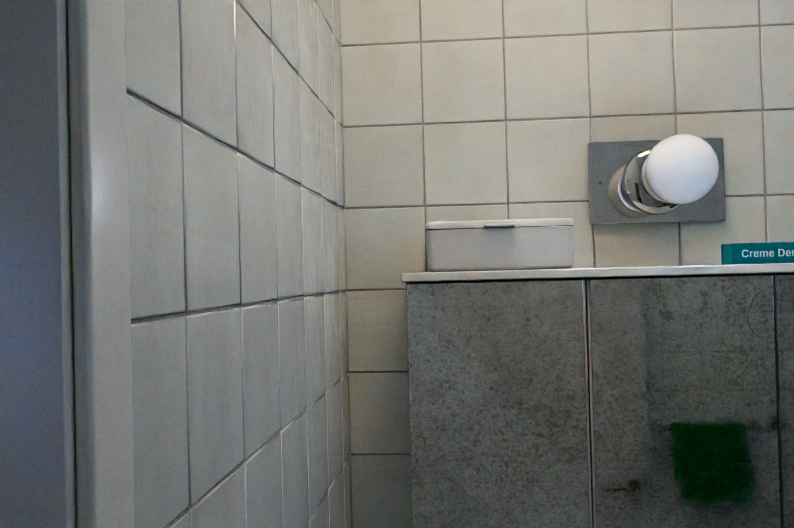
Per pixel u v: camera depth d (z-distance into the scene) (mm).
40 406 425
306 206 1106
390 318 1454
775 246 1300
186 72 631
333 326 1307
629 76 1426
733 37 1412
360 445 1455
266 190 881
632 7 1427
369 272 1458
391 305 1454
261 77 873
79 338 432
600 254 1425
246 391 779
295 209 1033
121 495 463
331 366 1277
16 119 428
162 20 583
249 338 795
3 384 427
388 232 1457
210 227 681
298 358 1026
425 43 1456
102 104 452
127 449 473
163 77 581
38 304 426
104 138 453
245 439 771
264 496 837
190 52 642
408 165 1455
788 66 1404
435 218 1450
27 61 428
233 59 765
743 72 1410
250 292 803
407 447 1448
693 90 1416
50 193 426
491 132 1444
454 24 1452
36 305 426
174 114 604
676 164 1200
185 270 619
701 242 1412
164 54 585
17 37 429
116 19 473
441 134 1451
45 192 426
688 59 1418
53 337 425
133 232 521
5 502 426
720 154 1402
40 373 425
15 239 427
